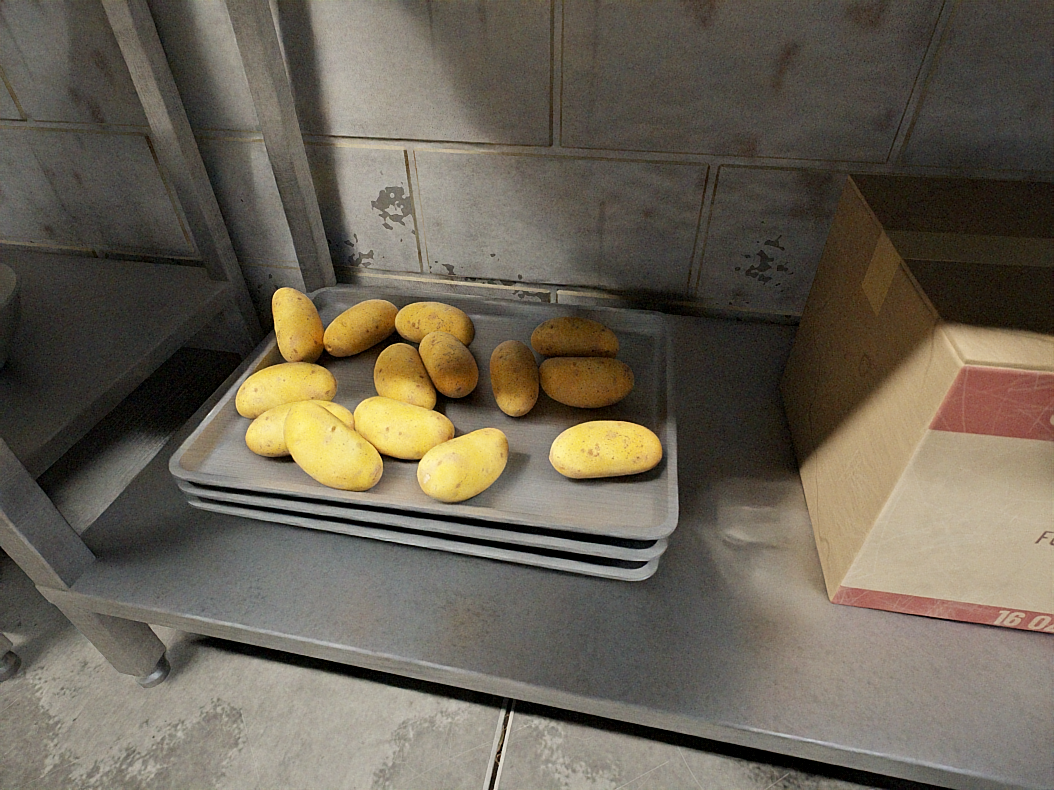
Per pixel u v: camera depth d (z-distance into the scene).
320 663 0.694
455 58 0.750
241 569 0.558
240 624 0.516
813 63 0.679
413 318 0.700
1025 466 0.395
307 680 0.680
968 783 0.429
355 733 0.636
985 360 0.353
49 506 0.516
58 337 0.855
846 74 0.679
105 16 0.805
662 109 0.740
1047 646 0.489
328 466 0.512
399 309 0.788
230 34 0.787
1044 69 0.639
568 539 0.542
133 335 0.856
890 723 0.447
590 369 0.611
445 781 0.601
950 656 0.484
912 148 0.710
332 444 0.514
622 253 0.869
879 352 0.470
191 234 1.008
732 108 0.724
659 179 0.793
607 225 0.847
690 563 0.554
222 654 0.705
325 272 0.919
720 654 0.489
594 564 0.526
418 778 0.603
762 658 0.486
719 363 0.783
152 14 0.791
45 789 0.601
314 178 0.893
